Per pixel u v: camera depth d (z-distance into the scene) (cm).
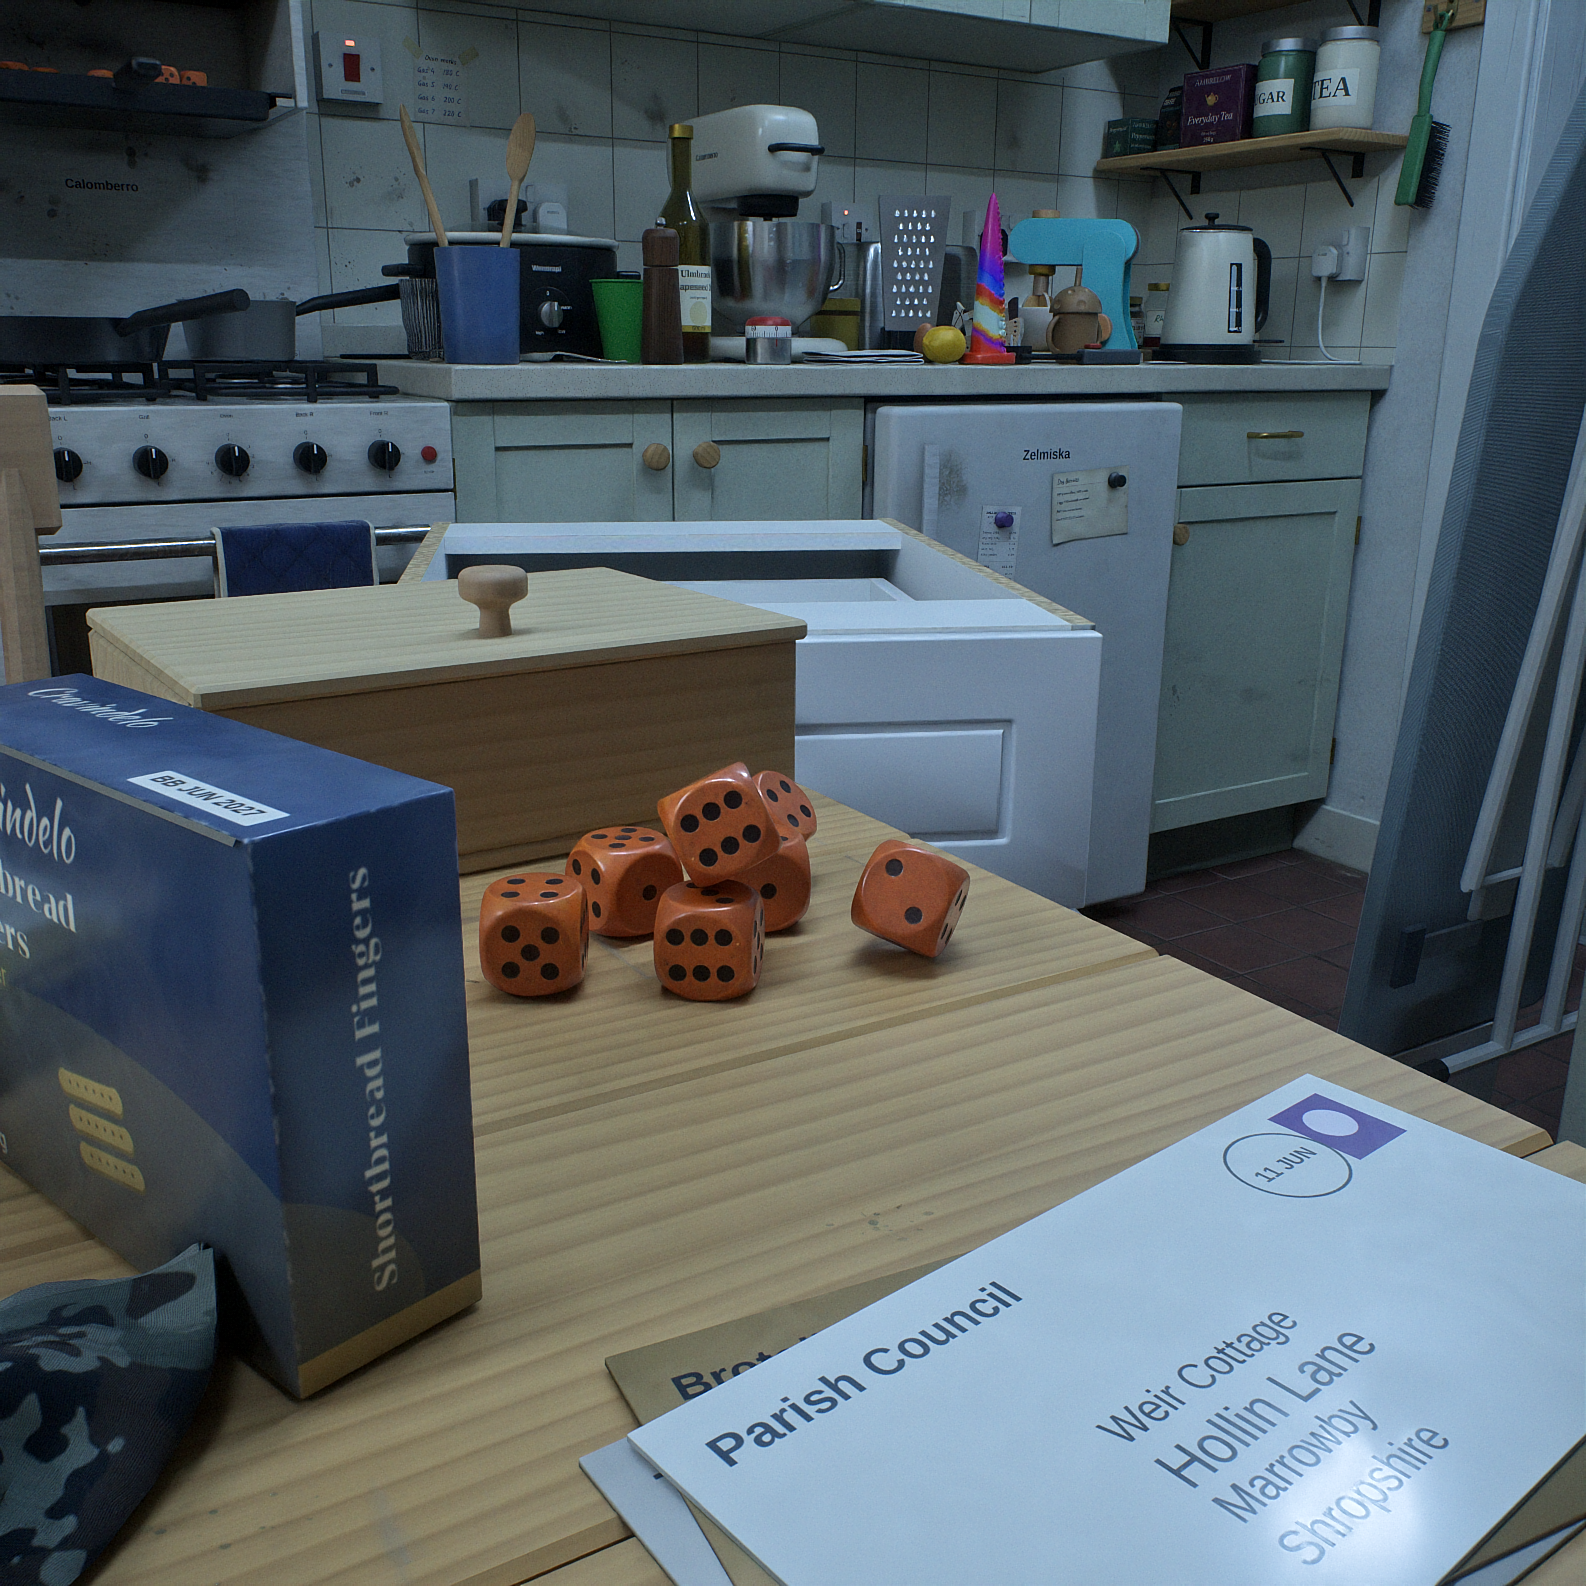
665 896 46.2
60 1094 32.7
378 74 219.4
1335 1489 25.9
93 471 160.6
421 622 60.3
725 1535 25.0
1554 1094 198.2
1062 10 242.6
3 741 31.2
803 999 46.2
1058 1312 30.6
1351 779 282.0
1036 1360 29.2
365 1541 25.2
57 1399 26.0
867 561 152.6
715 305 221.9
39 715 33.4
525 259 201.5
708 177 222.3
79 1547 24.3
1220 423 247.0
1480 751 162.0
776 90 256.1
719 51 249.2
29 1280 32.1
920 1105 39.9
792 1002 46.0
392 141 226.4
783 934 51.2
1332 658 275.8
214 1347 27.8
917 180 274.5
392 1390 28.9
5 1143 35.8
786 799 54.8
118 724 32.6
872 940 50.8
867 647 92.5
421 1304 30.1
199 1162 28.9
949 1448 26.8
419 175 183.5
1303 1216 34.1
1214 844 281.9
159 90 180.9
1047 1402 28.0
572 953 45.2
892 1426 27.3
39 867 31.0
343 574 169.7
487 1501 26.1
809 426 207.3
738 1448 26.8
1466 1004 177.5
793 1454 26.6
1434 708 155.1
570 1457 27.2
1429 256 253.5
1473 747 161.0
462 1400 28.6
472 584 56.4
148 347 167.6
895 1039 43.6
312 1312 28.1
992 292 219.4
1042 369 222.9
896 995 46.5
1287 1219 34.0
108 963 29.6
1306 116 258.9
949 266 257.3
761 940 47.3
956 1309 30.7
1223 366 241.7
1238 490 252.9
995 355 219.9
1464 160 245.8
